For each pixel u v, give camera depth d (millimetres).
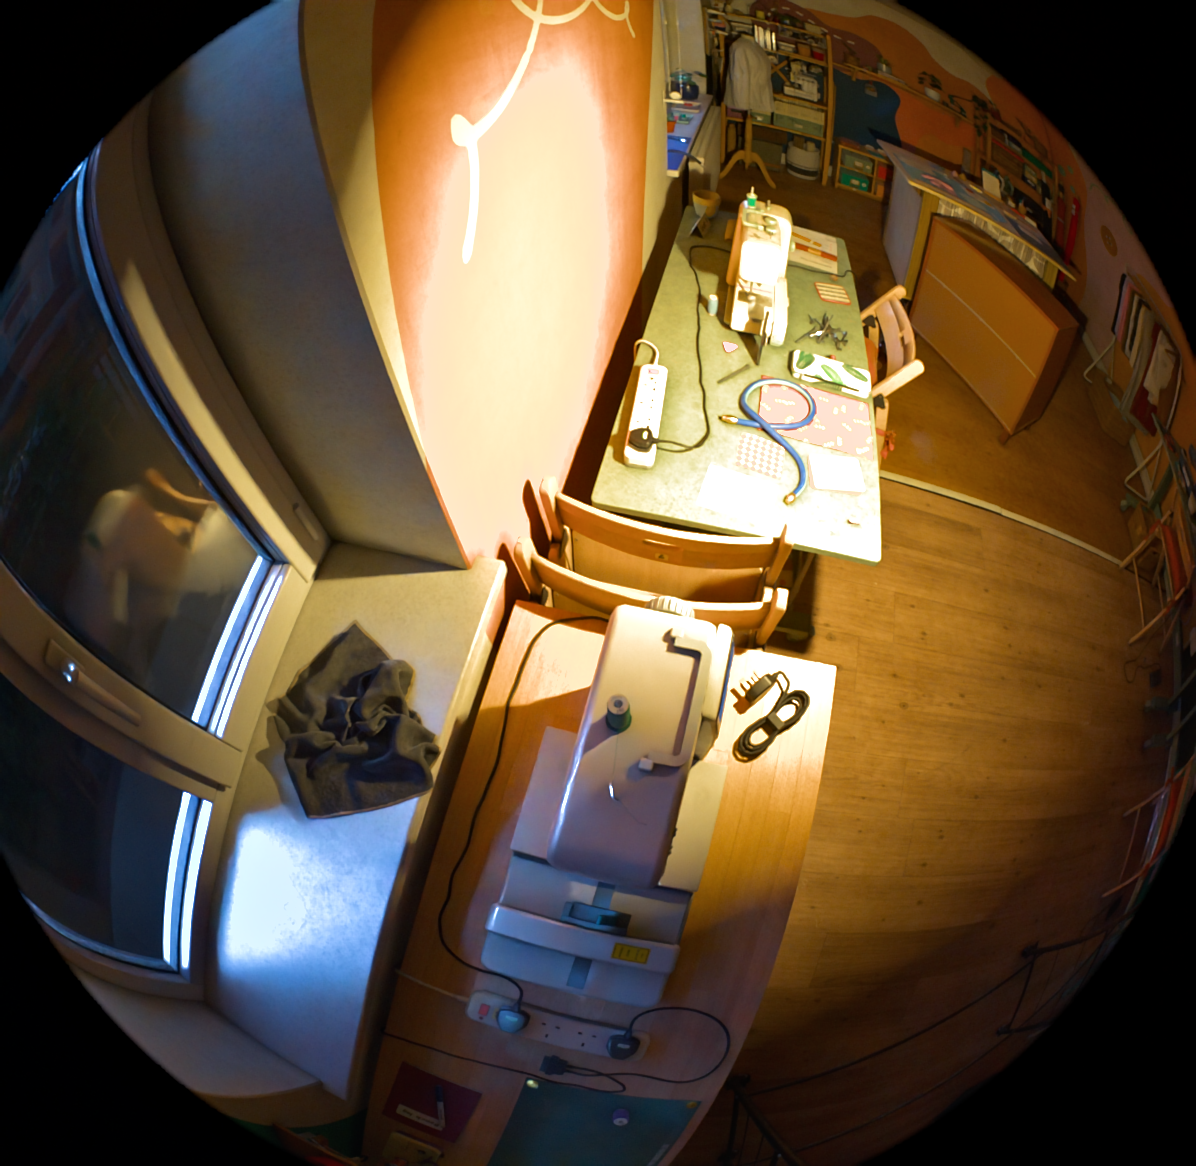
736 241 1386
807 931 1361
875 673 1734
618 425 1294
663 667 700
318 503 842
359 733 758
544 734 873
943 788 1515
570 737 869
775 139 3356
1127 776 1291
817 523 1146
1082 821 1290
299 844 698
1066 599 1771
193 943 554
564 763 850
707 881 824
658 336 1440
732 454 1240
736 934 773
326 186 354
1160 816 866
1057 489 2041
